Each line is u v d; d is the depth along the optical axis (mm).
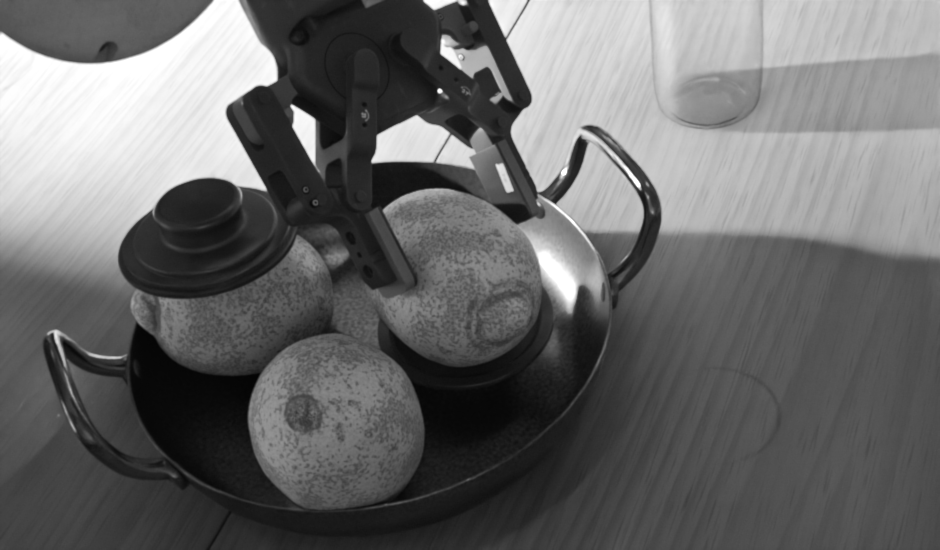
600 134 725
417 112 667
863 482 655
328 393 604
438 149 859
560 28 930
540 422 701
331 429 601
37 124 925
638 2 940
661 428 691
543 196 757
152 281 683
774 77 868
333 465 604
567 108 871
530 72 901
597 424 697
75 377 762
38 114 933
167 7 502
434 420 710
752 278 753
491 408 711
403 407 623
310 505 625
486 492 645
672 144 836
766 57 883
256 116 622
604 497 667
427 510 635
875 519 641
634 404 703
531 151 847
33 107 939
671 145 836
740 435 682
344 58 650
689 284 756
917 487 650
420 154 857
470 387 690
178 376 743
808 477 661
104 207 858
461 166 780
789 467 666
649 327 738
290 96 639
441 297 652
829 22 900
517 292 657
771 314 734
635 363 722
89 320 792
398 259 646
